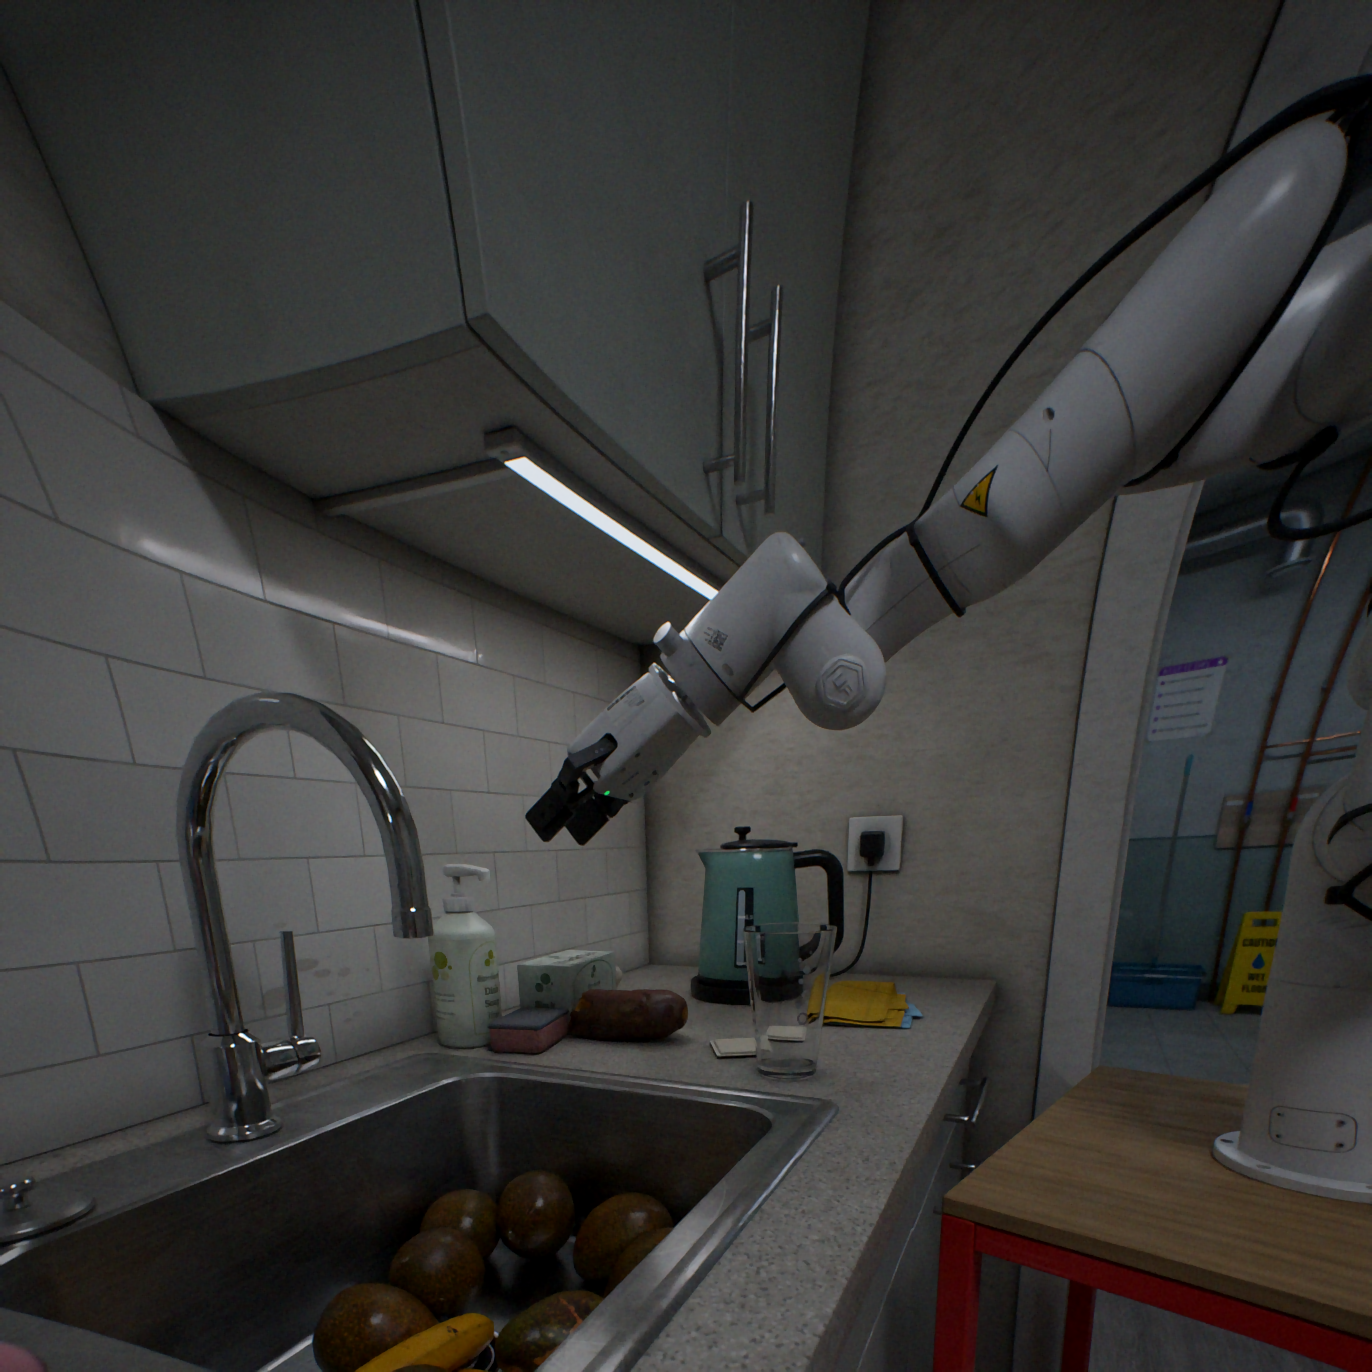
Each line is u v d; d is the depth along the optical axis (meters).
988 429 1.123
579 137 0.638
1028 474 0.593
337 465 0.740
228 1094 0.639
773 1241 0.468
